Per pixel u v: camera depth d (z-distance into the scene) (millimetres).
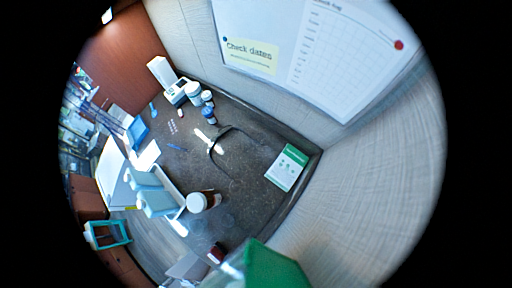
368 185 101
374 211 69
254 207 342
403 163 59
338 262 60
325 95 193
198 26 218
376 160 108
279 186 360
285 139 430
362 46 81
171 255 818
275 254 109
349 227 87
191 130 455
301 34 126
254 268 65
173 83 516
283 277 63
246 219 326
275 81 251
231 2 121
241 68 280
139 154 417
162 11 185
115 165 443
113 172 423
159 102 538
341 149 238
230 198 354
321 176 262
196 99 458
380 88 101
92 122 1684
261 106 399
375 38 59
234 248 284
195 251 271
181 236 292
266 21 135
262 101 371
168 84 489
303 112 290
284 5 96
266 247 118
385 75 82
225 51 252
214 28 193
